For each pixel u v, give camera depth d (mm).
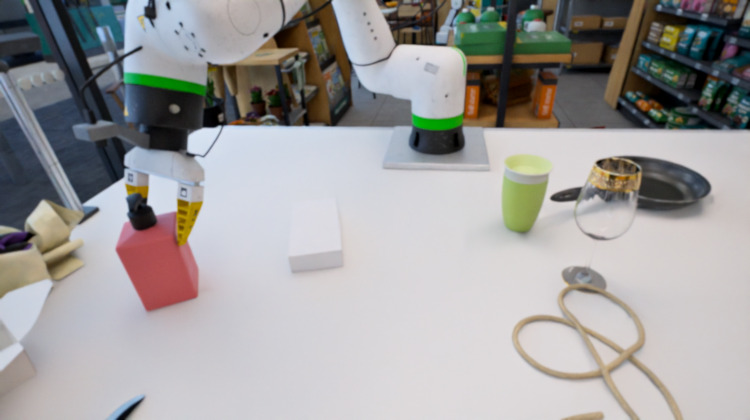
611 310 548
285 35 3094
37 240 674
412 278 628
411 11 5555
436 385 465
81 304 620
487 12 2084
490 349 504
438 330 535
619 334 513
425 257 672
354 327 548
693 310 540
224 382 485
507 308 562
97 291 645
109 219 844
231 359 514
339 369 491
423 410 440
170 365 511
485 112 1956
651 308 547
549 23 5263
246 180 971
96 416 456
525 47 1671
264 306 593
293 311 581
